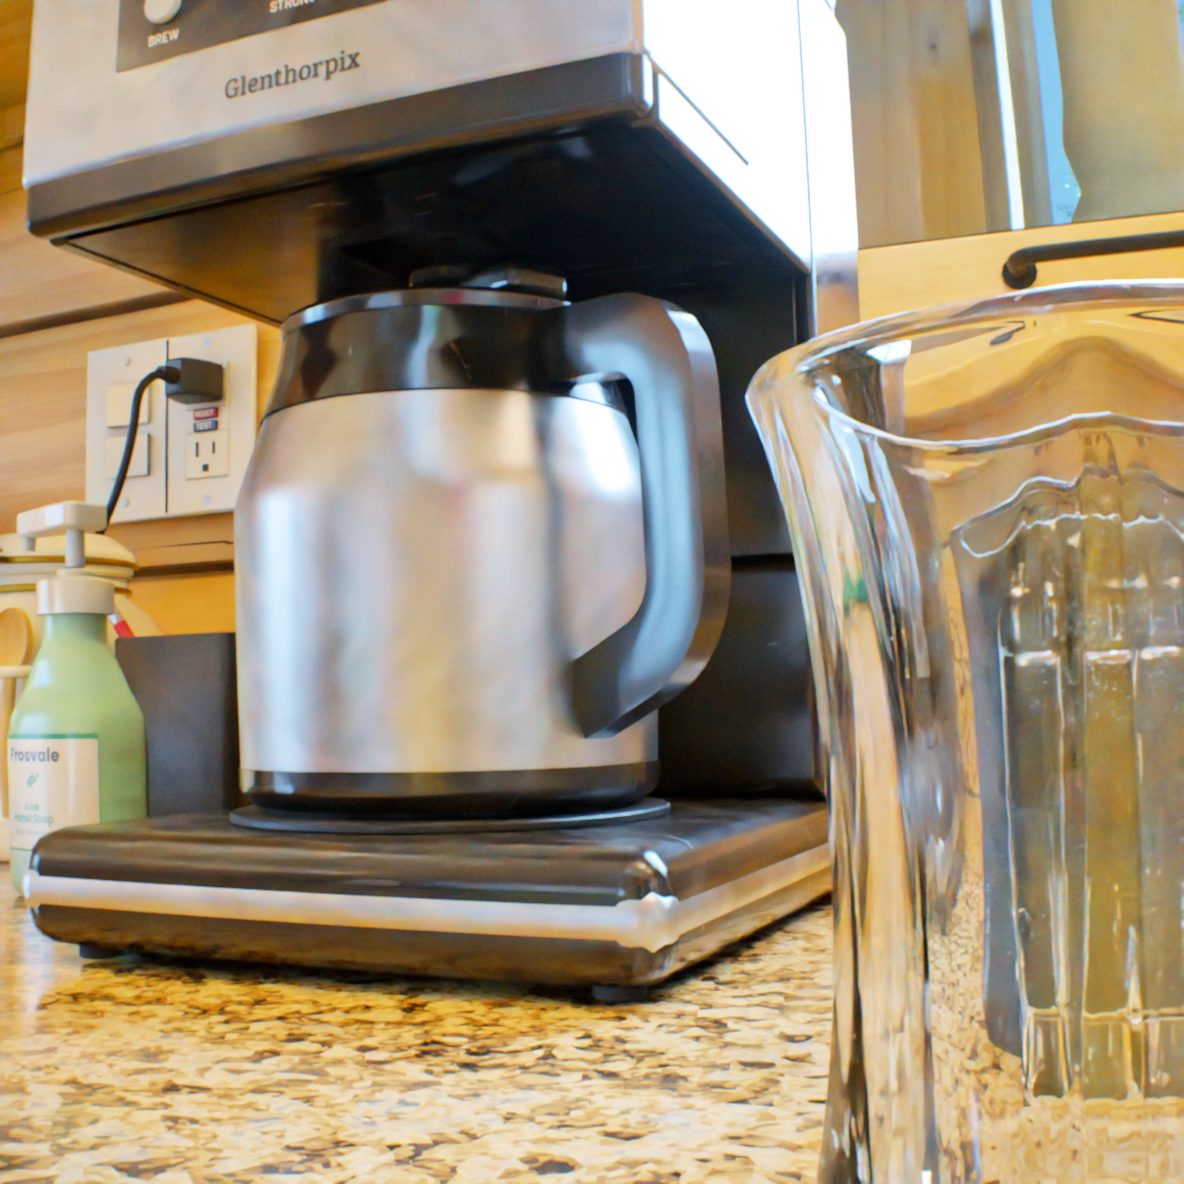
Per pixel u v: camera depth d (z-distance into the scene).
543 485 0.421
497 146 0.392
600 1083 0.286
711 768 0.523
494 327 0.433
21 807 0.597
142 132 0.425
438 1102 0.274
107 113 0.432
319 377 0.435
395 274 0.508
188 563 0.932
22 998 0.377
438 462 0.414
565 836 0.391
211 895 0.401
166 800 0.723
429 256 0.505
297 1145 0.246
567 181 0.416
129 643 0.737
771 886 0.433
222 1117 0.264
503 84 0.379
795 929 0.477
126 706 0.600
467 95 0.383
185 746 0.720
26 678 0.741
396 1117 0.264
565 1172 0.229
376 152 0.395
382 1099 0.277
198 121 0.417
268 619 0.431
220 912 0.400
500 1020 0.349
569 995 0.378
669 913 0.355
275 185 0.412
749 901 0.414
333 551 0.417
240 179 0.412
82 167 0.435
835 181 0.561
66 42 0.441
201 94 0.417
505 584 0.414
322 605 0.418
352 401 0.426
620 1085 0.284
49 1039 0.328
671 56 0.383
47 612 0.602
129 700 0.604
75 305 0.981
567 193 0.427
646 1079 0.288
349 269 0.497
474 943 0.369
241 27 0.413
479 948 0.369
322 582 0.418
